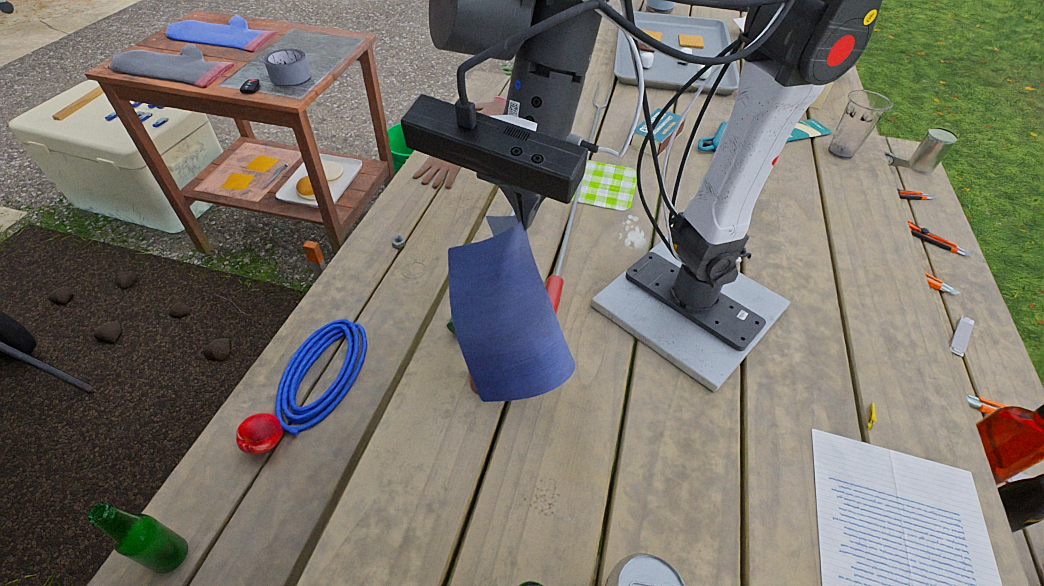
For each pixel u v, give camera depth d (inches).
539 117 15.55
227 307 67.41
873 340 29.29
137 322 65.37
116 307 66.85
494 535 21.78
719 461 24.25
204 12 65.39
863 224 36.06
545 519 22.27
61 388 58.89
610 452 24.38
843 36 17.38
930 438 25.36
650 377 27.20
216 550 32.30
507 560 21.15
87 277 70.11
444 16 13.46
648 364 27.74
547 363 22.59
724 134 22.14
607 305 29.57
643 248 33.76
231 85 53.35
